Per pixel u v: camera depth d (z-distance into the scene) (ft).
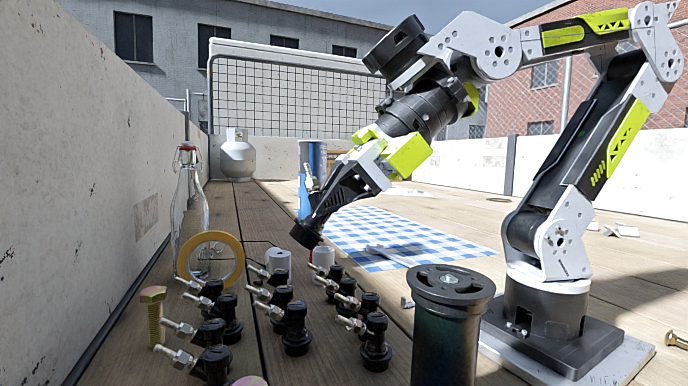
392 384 1.027
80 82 1.129
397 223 3.565
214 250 2.293
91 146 1.221
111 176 1.432
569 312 1.119
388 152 0.816
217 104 9.299
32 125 0.838
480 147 7.273
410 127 0.954
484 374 1.080
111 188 1.429
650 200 4.271
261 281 1.786
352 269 2.085
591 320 1.280
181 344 1.218
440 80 0.978
